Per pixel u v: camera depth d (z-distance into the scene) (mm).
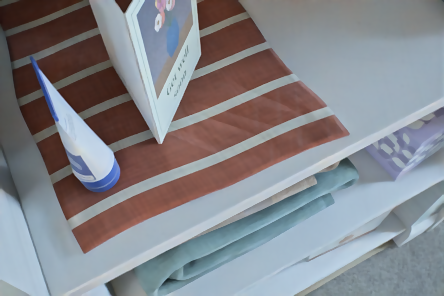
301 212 726
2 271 280
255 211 654
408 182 782
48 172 406
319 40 477
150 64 339
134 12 289
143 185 396
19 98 449
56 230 381
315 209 731
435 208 1043
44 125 431
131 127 428
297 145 410
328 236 739
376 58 462
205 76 455
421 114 437
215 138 419
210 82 450
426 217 1096
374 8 497
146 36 318
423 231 1189
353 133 418
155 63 349
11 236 330
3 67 475
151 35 326
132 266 377
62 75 464
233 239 652
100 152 353
